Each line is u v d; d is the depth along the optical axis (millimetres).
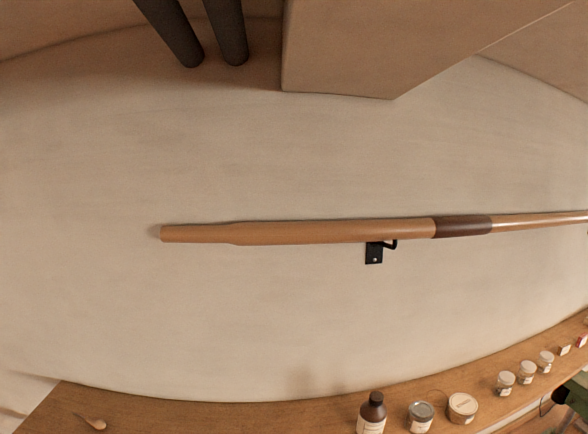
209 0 236
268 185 472
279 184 474
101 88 398
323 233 448
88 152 411
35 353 433
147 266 457
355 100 473
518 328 639
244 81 440
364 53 287
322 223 458
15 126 367
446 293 563
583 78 438
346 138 481
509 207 563
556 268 637
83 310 445
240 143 455
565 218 555
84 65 383
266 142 461
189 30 322
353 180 493
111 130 414
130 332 467
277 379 529
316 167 480
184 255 466
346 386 559
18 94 358
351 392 565
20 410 438
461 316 583
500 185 549
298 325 517
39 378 441
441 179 521
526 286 616
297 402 534
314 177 482
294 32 243
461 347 601
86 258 435
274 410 506
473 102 511
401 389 557
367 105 478
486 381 522
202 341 493
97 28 359
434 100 496
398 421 454
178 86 424
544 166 571
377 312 539
